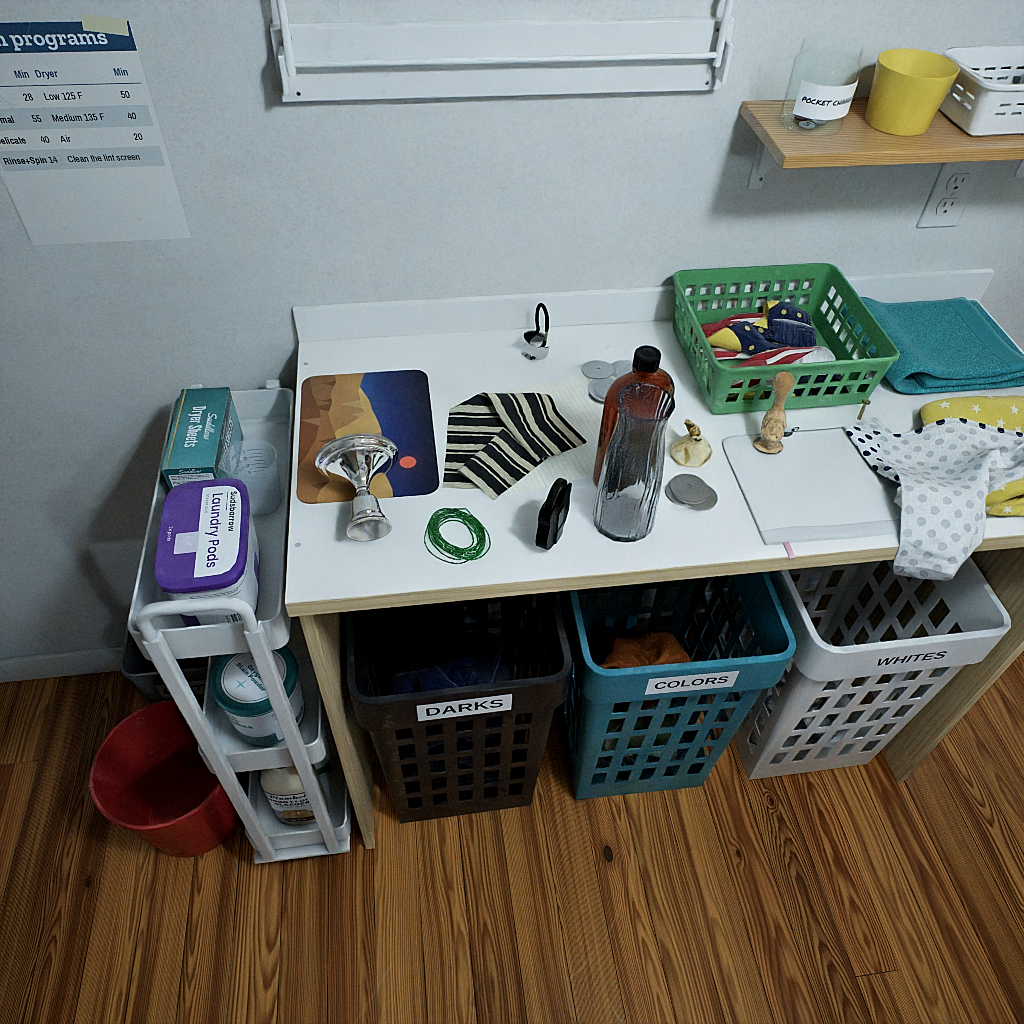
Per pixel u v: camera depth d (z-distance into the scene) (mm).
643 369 976
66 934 1553
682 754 1789
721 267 1336
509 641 1815
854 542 1067
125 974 1511
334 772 1696
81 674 1922
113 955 1532
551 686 1291
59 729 1829
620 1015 1489
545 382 1266
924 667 1414
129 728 1602
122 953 1534
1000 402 1188
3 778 1751
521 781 1621
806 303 1398
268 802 1651
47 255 1167
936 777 1809
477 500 1098
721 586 1618
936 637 1357
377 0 987
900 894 1642
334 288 1269
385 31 998
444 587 1001
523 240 1251
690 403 1243
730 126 1162
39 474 1466
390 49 1014
